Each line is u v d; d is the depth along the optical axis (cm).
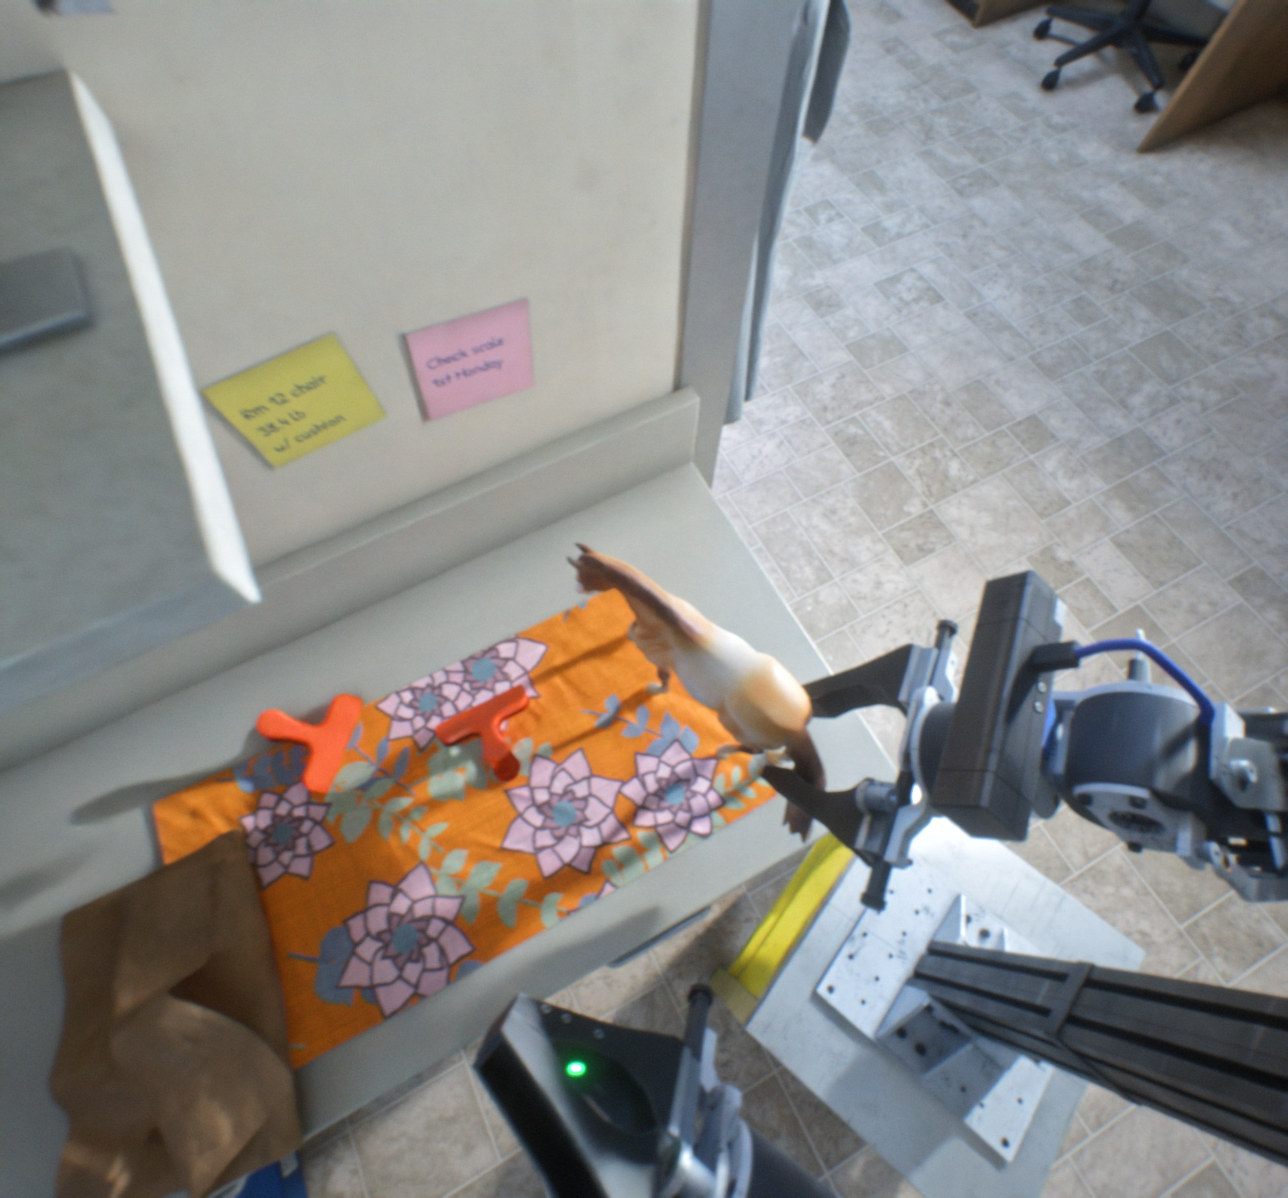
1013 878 83.4
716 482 163.6
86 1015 45.2
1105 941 80.5
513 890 48.9
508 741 53.4
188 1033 42.1
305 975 46.8
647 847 50.1
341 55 27.0
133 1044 42.0
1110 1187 107.9
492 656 56.4
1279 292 188.1
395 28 27.1
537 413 50.9
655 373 53.6
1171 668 27.3
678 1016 117.8
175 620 16.0
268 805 51.5
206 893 47.0
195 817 51.1
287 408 39.7
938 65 234.5
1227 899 124.8
